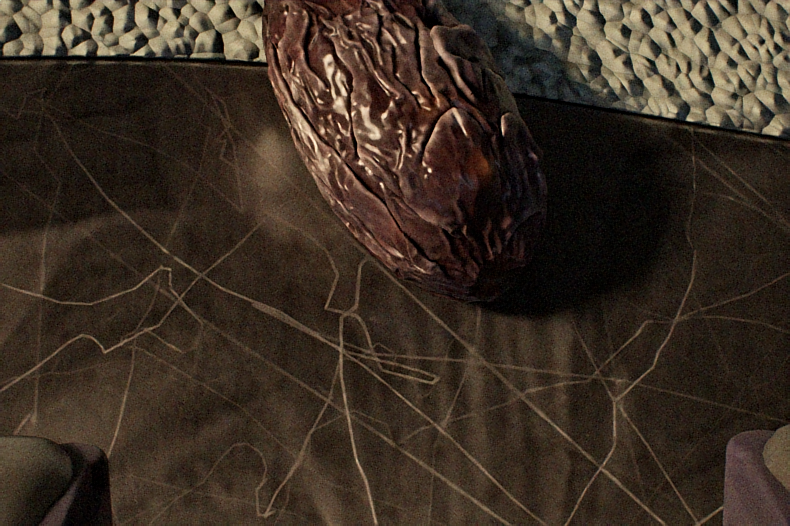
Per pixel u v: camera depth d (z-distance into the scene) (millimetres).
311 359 245
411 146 232
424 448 244
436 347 249
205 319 244
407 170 232
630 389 252
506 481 245
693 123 265
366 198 235
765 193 264
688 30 268
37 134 248
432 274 237
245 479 239
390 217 235
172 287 245
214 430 240
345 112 234
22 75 250
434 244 235
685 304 257
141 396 240
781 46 270
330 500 240
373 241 239
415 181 232
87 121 250
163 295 244
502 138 235
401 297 250
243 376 243
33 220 244
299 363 245
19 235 243
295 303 247
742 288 259
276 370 244
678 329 256
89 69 252
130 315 243
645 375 253
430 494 243
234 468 239
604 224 258
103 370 240
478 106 235
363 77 234
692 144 264
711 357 255
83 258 244
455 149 231
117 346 241
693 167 263
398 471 243
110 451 237
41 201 245
